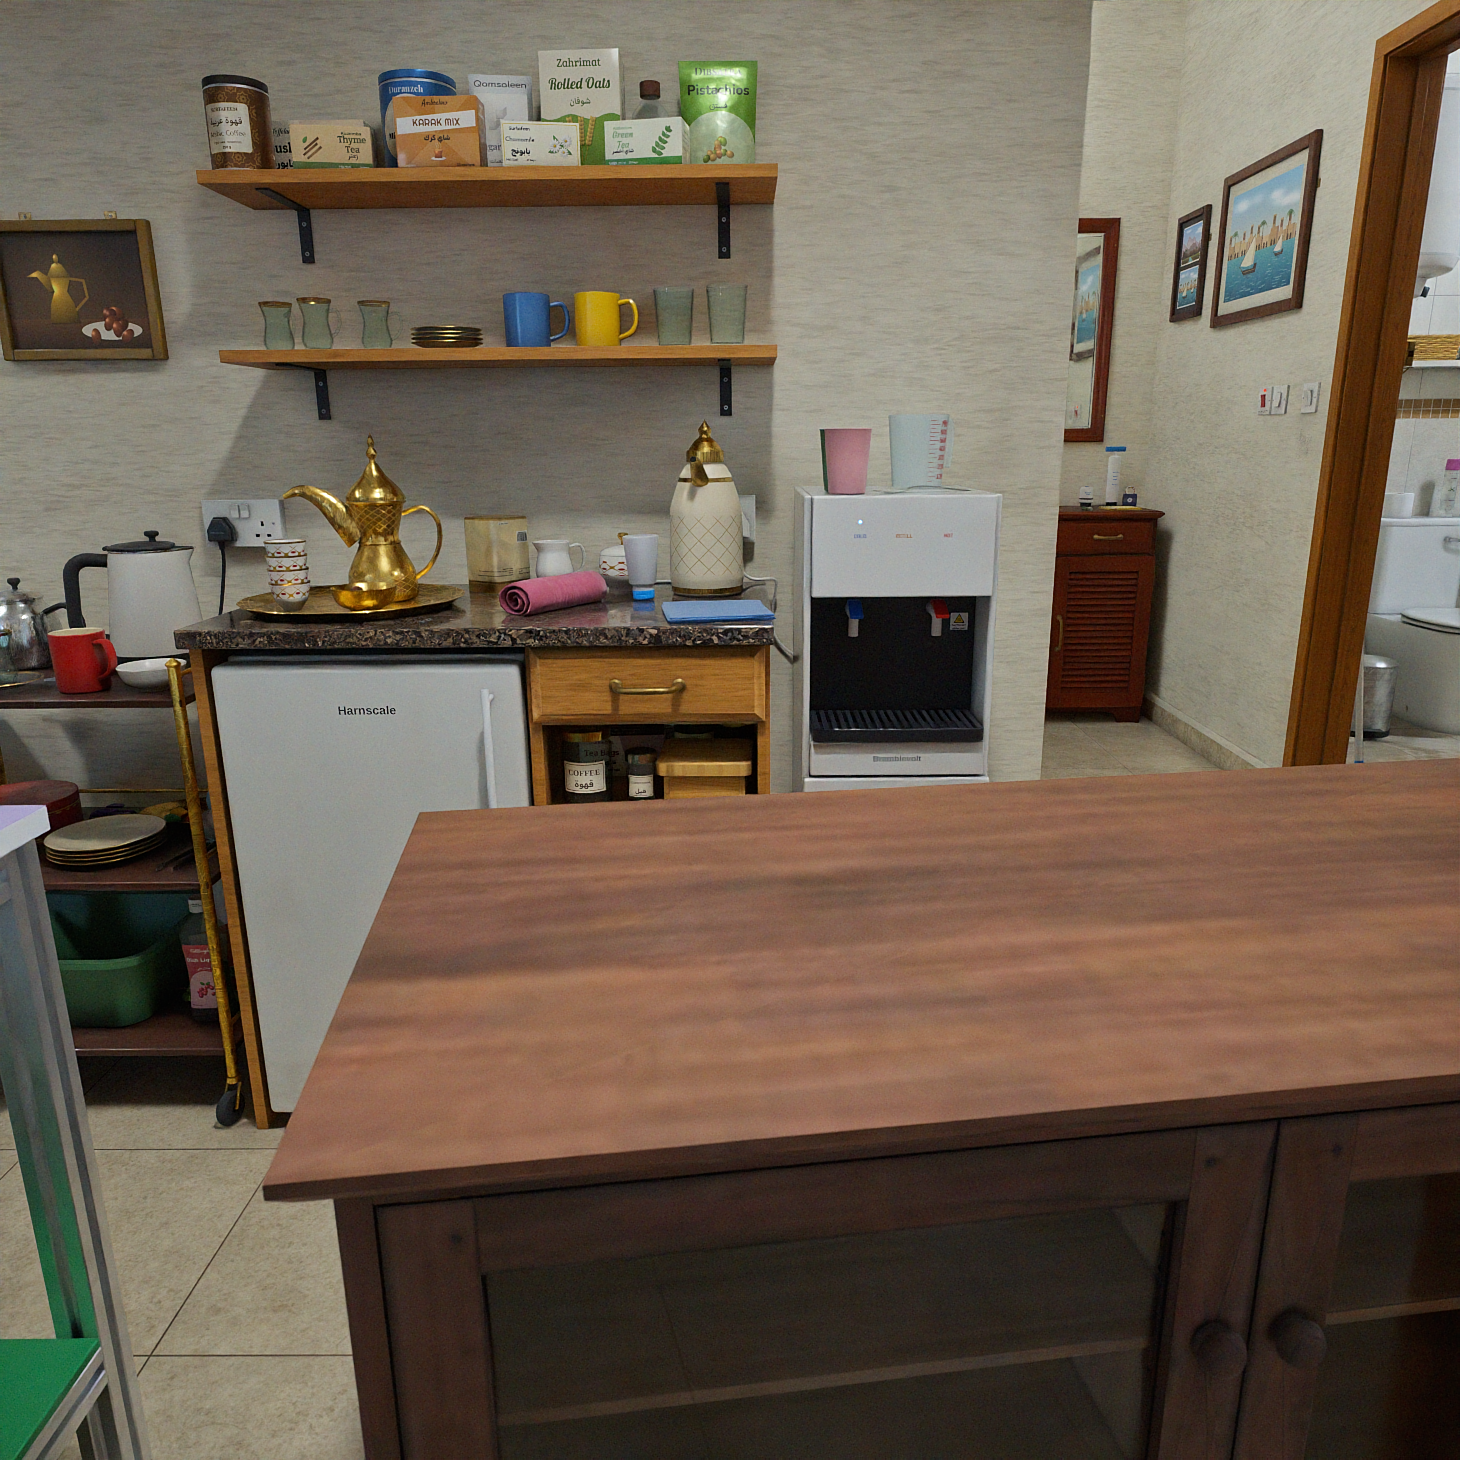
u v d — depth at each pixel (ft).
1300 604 10.962
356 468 6.866
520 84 6.058
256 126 5.810
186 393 6.753
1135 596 14.262
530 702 5.533
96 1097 6.527
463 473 6.869
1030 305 6.585
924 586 5.734
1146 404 14.873
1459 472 15.082
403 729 5.524
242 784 5.608
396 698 5.482
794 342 6.650
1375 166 9.632
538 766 5.622
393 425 6.795
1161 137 14.007
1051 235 6.481
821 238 6.494
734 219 6.470
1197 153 13.343
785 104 6.307
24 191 6.457
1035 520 6.921
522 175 5.774
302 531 6.972
